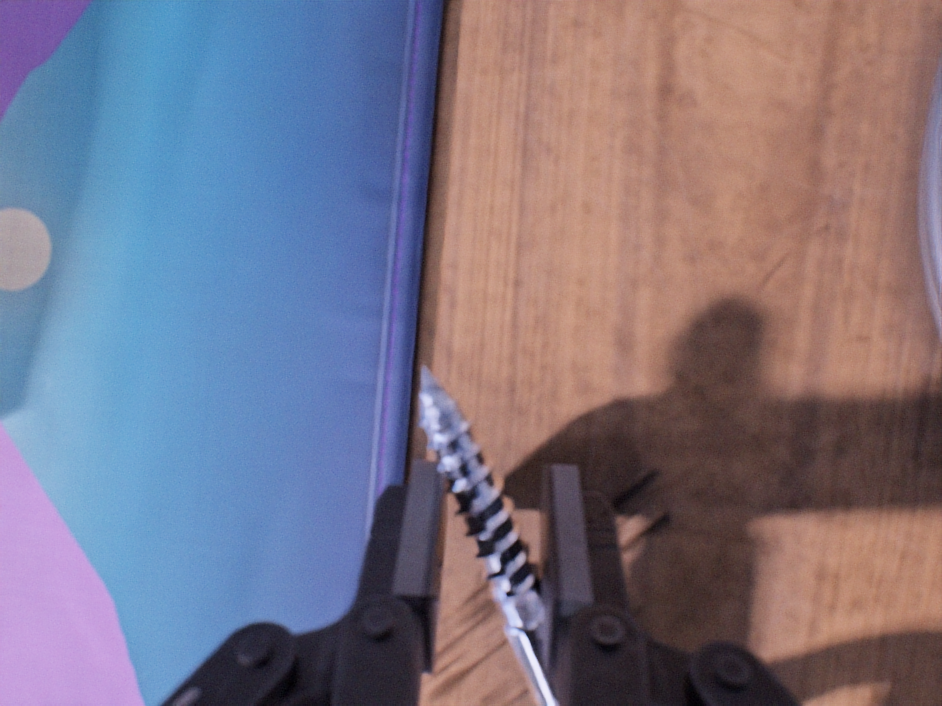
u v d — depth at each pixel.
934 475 0.168
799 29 0.169
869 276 0.168
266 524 0.176
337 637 0.125
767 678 0.113
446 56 0.174
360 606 0.124
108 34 0.177
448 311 0.174
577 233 0.172
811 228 0.169
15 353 0.179
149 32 0.177
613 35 0.171
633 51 0.171
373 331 0.174
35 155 0.179
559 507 0.145
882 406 0.168
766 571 0.170
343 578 0.175
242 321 0.176
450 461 0.148
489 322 0.174
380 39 0.173
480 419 0.174
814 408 0.169
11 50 0.179
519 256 0.173
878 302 0.168
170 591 0.177
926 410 0.168
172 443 0.177
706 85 0.170
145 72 0.177
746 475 0.170
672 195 0.171
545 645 0.140
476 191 0.174
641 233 0.171
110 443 0.178
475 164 0.174
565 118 0.172
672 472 0.171
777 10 0.169
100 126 0.178
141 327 0.177
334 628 0.127
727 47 0.170
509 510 0.152
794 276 0.169
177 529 0.177
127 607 0.178
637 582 0.172
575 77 0.172
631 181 0.171
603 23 0.172
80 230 0.178
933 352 0.167
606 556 0.140
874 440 0.168
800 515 0.170
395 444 0.174
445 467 0.148
